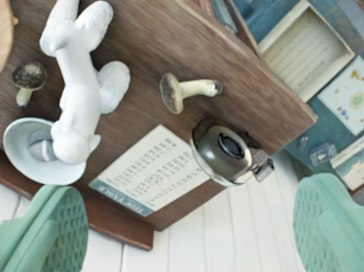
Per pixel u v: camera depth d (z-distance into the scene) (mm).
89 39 202
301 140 906
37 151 330
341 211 66
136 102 317
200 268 521
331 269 62
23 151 349
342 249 55
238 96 312
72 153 197
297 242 92
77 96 214
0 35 190
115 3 244
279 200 903
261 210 793
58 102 315
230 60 284
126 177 392
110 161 377
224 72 293
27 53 272
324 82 724
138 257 451
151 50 277
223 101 317
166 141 349
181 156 366
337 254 56
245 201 765
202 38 269
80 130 207
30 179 373
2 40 193
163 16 254
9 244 57
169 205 440
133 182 398
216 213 655
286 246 766
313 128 884
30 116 327
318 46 694
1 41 193
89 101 219
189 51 278
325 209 69
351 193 1224
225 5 664
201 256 543
